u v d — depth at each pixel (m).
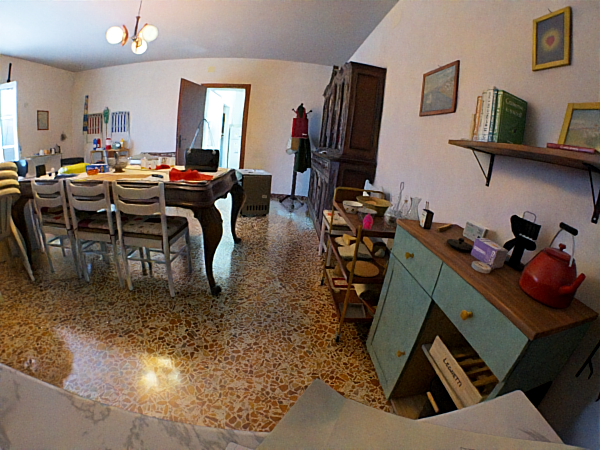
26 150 2.879
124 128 4.198
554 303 0.451
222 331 1.421
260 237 2.952
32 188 1.268
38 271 1.476
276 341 1.413
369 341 1.320
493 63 0.859
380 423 0.146
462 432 0.132
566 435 0.403
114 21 2.044
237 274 2.096
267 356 1.288
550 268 0.471
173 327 1.363
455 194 1.229
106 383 0.862
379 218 1.579
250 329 1.481
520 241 0.674
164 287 1.735
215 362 1.182
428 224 1.022
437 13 1.233
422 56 1.504
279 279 2.109
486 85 0.932
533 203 0.724
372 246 1.744
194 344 1.273
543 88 0.622
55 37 1.978
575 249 0.538
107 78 3.815
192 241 2.605
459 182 1.195
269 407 0.977
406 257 0.968
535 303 0.485
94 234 1.448
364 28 2.527
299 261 2.475
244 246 2.658
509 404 0.149
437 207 1.401
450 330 0.871
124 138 4.305
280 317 1.635
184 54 3.696
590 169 0.457
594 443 0.316
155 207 1.413
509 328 0.454
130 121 4.211
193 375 1.068
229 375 1.118
